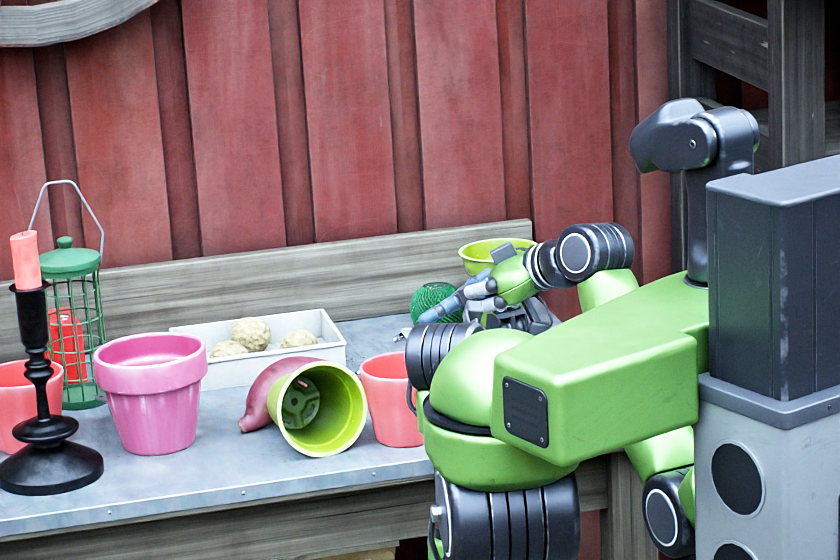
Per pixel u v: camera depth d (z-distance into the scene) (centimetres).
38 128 287.1
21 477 244.7
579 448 167.6
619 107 308.9
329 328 288.3
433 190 303.4
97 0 277.7
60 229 293.5
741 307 170.5
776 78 265.9
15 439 256.4
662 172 311.3
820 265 167.7
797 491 169.3
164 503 241.9
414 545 318.0
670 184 310.6
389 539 254.4
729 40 285.3
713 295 173.2
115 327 294.5
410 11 297.3
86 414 270.5
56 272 266.3
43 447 247.0
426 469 248.8
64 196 292.4
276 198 298.0
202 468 249.6
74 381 271.2
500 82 303.4
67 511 239.3
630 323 177.5
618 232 252.2
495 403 172.9
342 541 253.0
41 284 243.1
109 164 290.9
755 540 173.0
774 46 265.2
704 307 180.6
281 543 251.1
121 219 293.4
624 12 305.1
